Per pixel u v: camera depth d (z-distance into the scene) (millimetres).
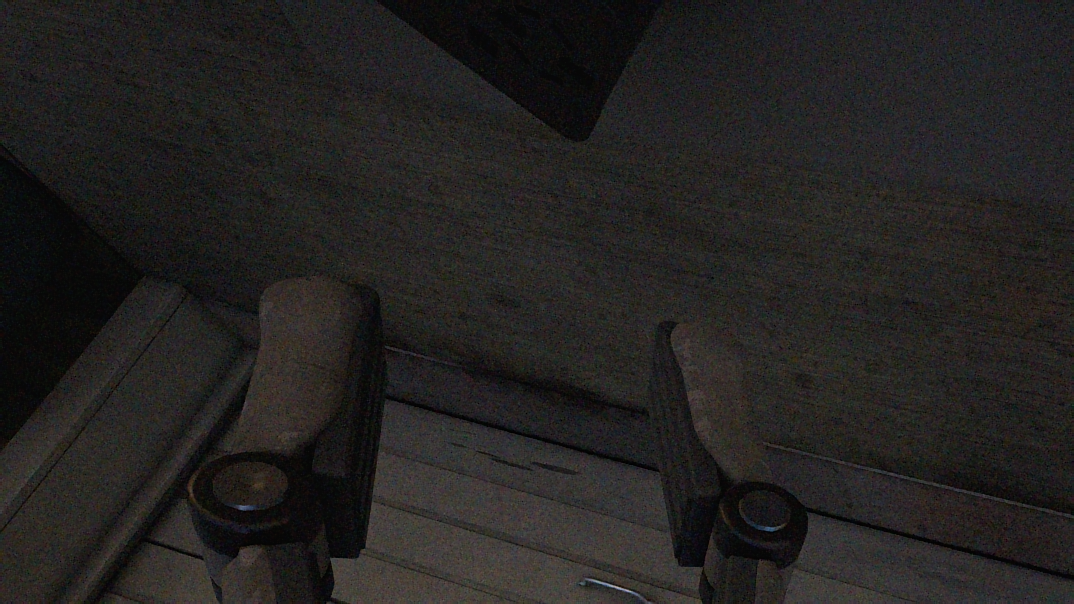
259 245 2113
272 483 109
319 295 129
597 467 2342
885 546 2125
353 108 1601
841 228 1406
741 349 146
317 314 127
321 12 340
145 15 1611
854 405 1779
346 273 2073
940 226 1335
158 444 2470
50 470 2270
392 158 1672
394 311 2137
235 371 2580
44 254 2290
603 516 2279
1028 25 249
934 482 1910
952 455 1804
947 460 1824
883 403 1739
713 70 296
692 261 1596
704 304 1684
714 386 139
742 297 1627
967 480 1860
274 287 130
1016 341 1475
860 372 1684
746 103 301
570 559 2251
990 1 248
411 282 2002
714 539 127
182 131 1852
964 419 1693
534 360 2087
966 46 259
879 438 1844
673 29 289
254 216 2016
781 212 1424
